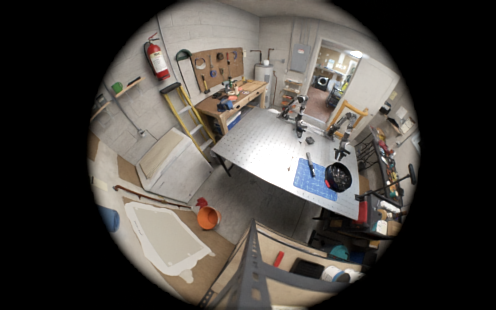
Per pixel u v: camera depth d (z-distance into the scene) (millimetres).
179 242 445
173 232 497
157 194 795
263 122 1173
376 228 373
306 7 539
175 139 927
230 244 929
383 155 904
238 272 92
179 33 546
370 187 1245
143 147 836
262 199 1368
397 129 771
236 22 963
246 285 52
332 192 659
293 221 1155
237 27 1052
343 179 707
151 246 243
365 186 1208
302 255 330
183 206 1041
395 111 869
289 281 78
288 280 80
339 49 2430
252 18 1098
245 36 1315
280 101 2763
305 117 2605
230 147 947
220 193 1411
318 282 76
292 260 320
